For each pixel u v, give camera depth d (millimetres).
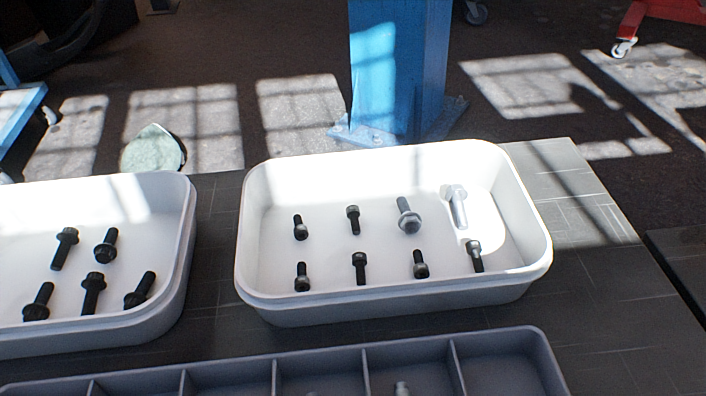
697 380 338
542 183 488
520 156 520
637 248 423
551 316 380
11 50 2245
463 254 423
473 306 384
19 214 464
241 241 386
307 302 351
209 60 2615
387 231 446
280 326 380
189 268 424
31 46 2244
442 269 412
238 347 373
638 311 379
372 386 342
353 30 1815
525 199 405
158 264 431
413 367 351
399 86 1865
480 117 2123
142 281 404
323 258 427
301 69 2498
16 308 404
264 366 335
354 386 343
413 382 343
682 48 2468
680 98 2155
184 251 391
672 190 1747
